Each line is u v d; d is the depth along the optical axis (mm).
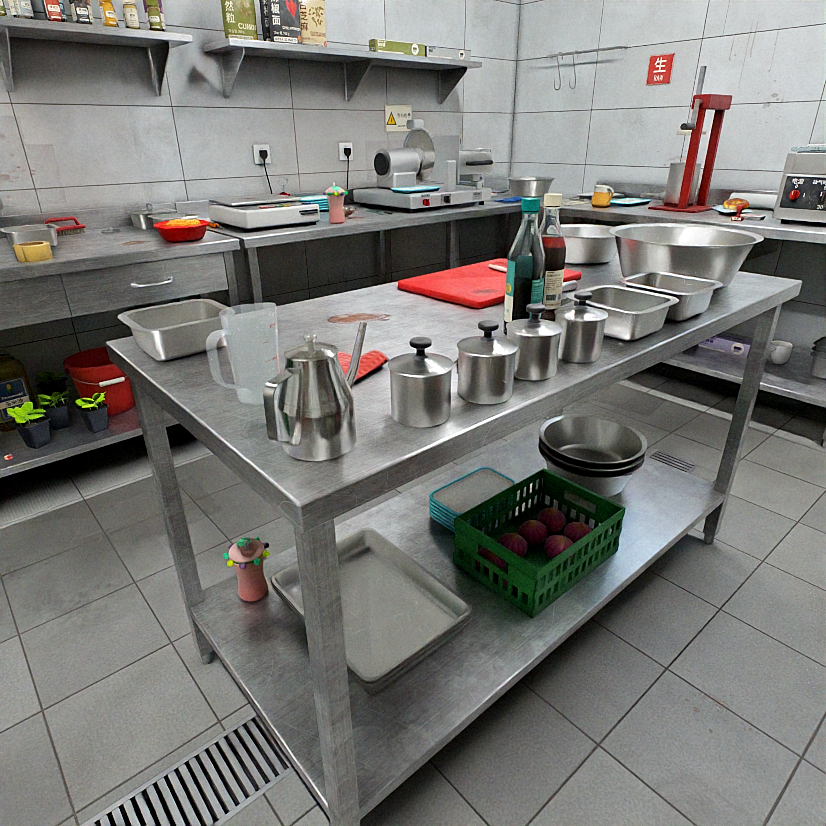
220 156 2695
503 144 3863
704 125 2987
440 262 3836
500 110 3747
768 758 1218
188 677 1414
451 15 3270
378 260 3429
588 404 2806
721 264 1345
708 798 1146
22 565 1790
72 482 2217
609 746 1245
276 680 1170
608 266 1665
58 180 2316
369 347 1053
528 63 3642
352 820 937
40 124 2220
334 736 829
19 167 2221
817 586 1676
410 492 1778
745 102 2821
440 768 1205
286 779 1188
